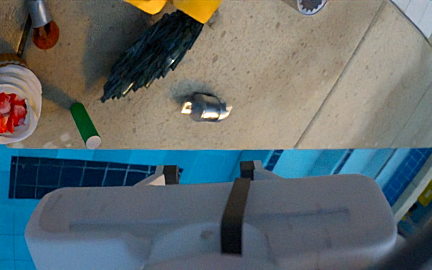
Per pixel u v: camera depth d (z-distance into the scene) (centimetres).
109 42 31.0
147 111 38.7
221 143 49.5
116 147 39.5
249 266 11.7
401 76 70.0
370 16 50.3
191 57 37.4
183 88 39.5
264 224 18.4
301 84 51.2
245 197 18.8
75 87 31.9
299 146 62.5
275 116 52.6
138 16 31.0
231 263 11.7
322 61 50.6
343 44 50.9
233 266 11.6
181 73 38.0
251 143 53.5
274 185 21.4
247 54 41.6
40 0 23.3
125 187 22.0
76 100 32.8
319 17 44.2
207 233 17.9
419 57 70.2
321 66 51.2
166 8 32.0
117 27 30.5
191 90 40.4
